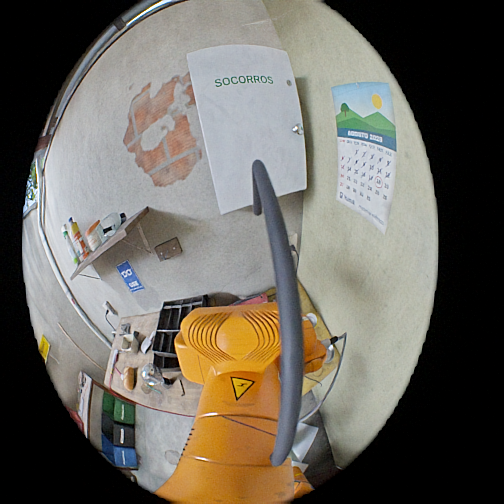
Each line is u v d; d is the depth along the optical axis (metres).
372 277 0.212
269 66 0.197
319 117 0.286
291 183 0.383
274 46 0.214
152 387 0.357
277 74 0.211
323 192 0.420
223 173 0.337
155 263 0.581
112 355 0.447
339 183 0.313
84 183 0.284
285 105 0.263
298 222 0.642
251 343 0.069
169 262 0.595
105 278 0.544
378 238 0.180
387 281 0.140
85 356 0.401
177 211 0.500
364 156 0.167
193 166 0.438
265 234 0.633
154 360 0.436
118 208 0.417
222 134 0.289
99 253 0.289
